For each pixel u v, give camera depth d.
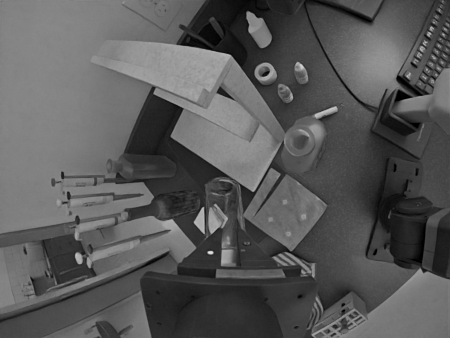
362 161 0.285
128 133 0.432
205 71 0.124
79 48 0.218
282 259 0.346
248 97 0.165
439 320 0.600
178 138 0.452
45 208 0.335
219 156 0.401
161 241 1.858
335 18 0.278
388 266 0.256
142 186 0.604
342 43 0.281
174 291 0.089
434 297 0.666
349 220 0.298
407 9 0.191
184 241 1.693
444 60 0.166
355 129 0.288
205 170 0.441
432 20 0.157
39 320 0.584
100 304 0.971
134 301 1.316
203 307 0.079
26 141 0.229
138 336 1.068
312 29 0.306
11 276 1.906
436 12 0.148
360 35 0.259
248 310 0.076
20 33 0.122
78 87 0.264
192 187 0.467
